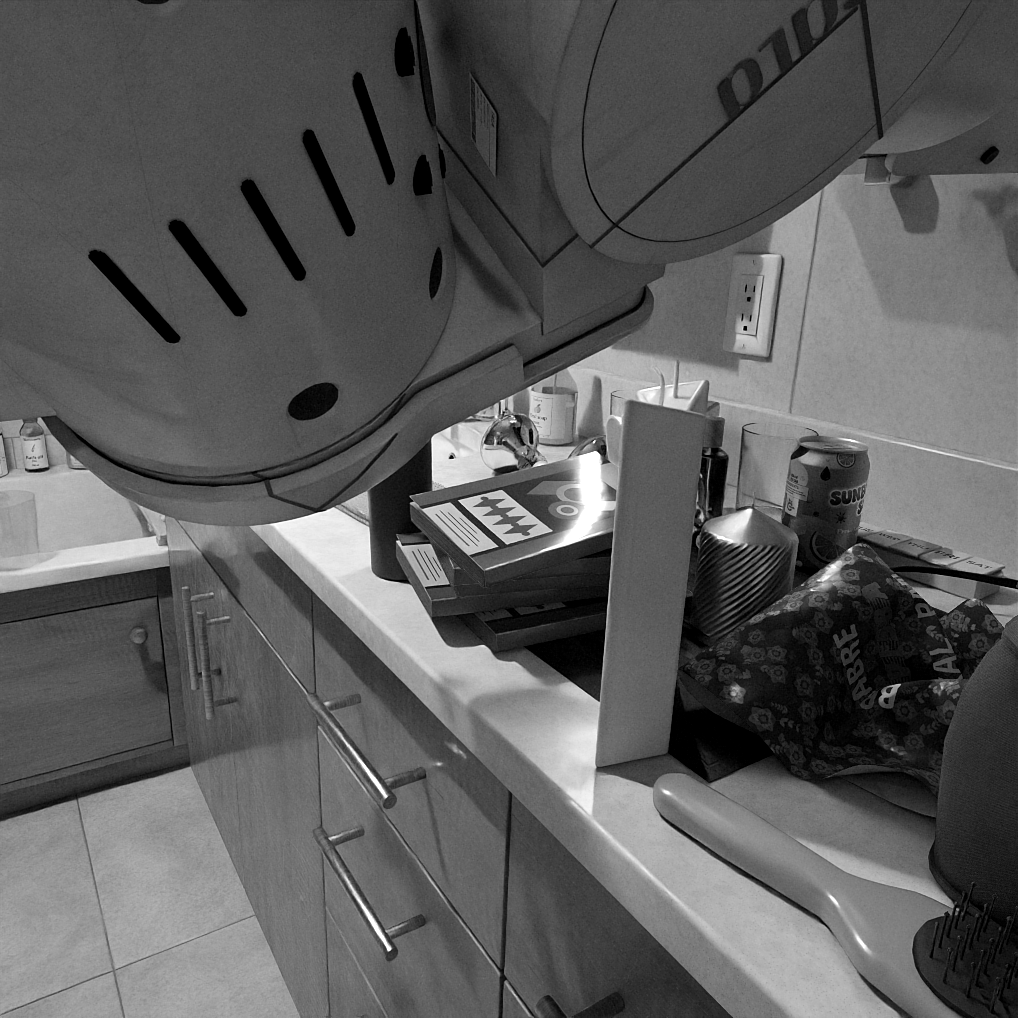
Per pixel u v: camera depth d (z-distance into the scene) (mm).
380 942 660
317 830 780
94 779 1741
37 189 76
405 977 747
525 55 98
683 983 404
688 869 378
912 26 117
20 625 1545
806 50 110
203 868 1539
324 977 993
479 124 121
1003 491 735
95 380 104
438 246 128
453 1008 660
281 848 1088
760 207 136
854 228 847
